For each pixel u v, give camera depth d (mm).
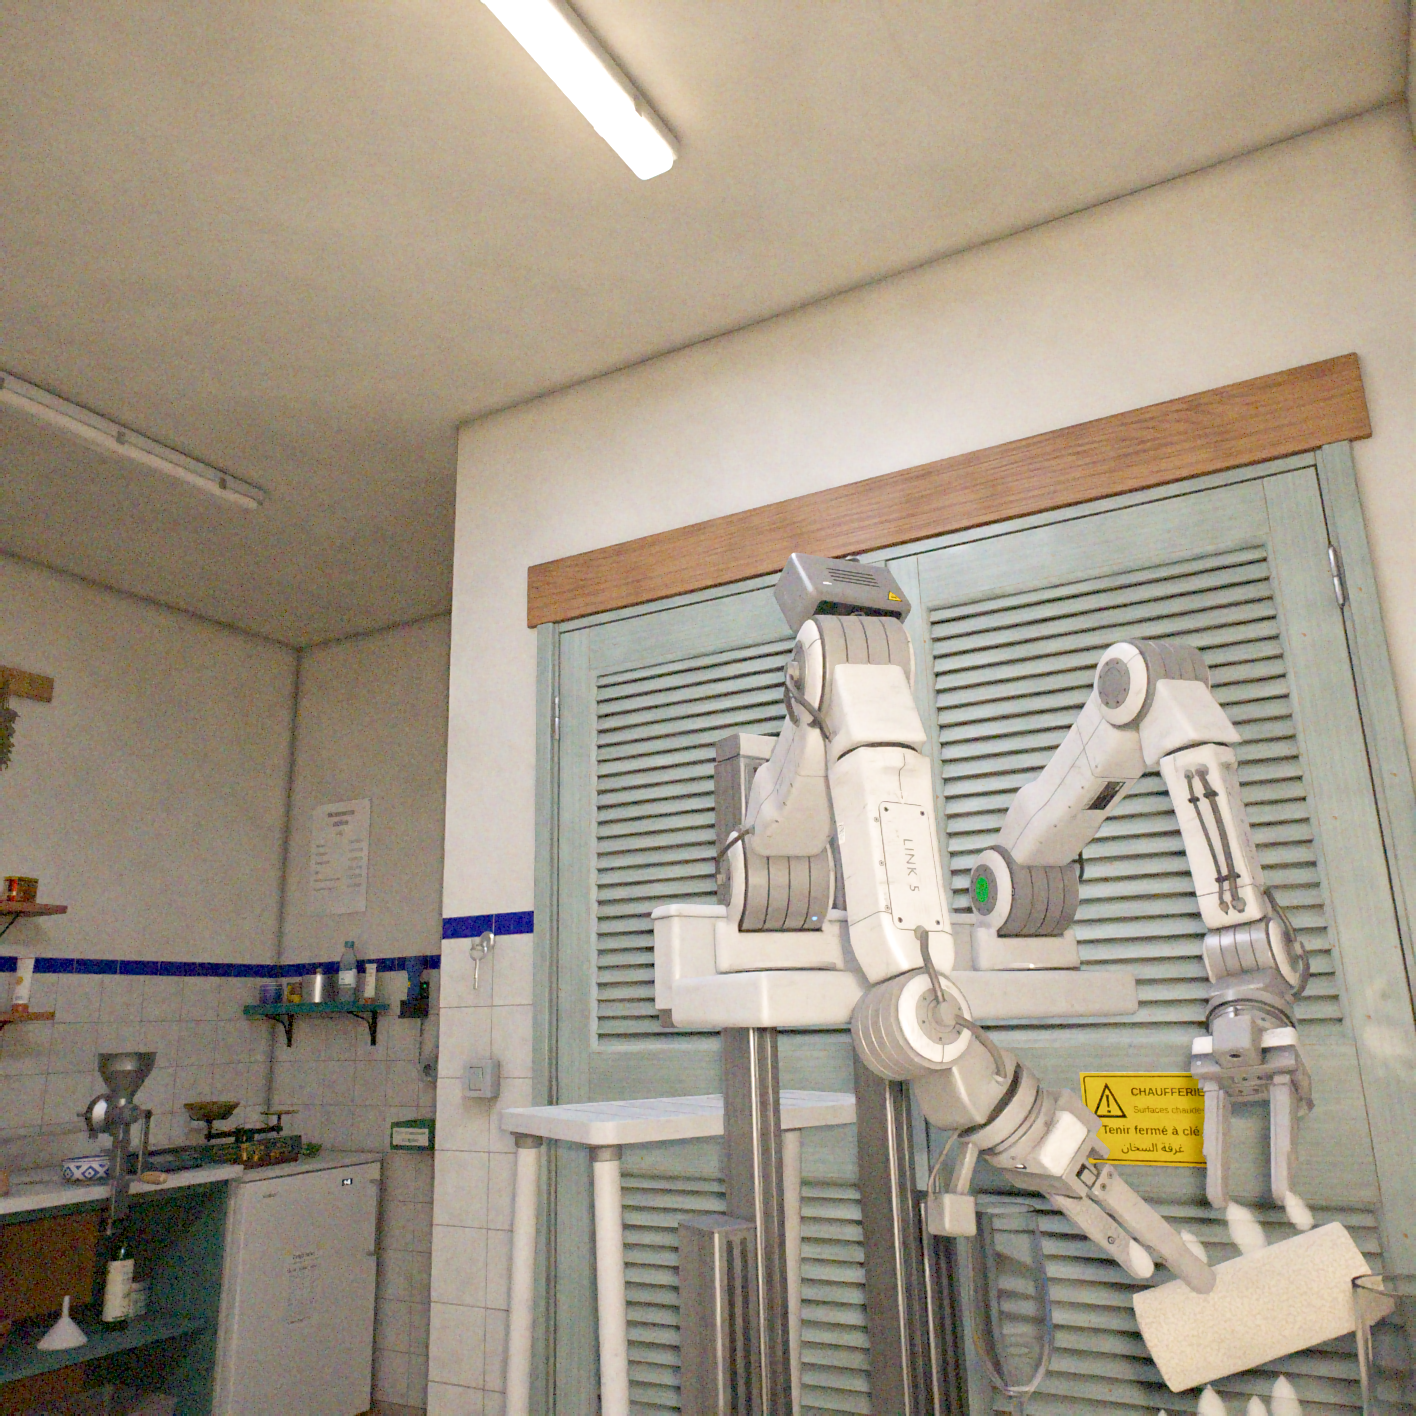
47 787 3655
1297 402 1926
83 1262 3516
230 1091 4070
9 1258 3333
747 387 2516
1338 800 1784
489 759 2653
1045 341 2191
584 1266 2255
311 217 2175
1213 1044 921
